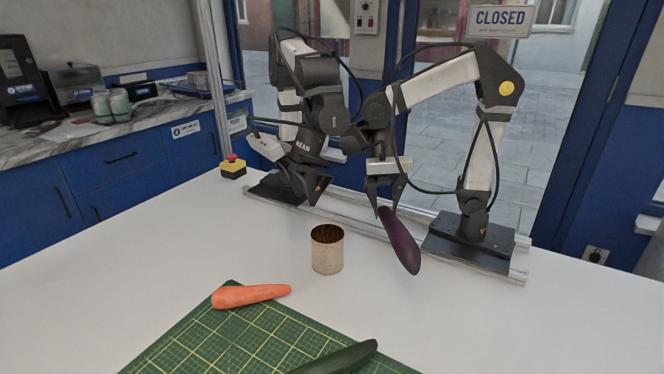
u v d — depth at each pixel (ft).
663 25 3.727
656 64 3.884
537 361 1.909
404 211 3.187
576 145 4.639
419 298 2.328
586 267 2.601
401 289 2.403
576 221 5.020
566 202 5.004
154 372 1.849
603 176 4.608
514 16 4.380
